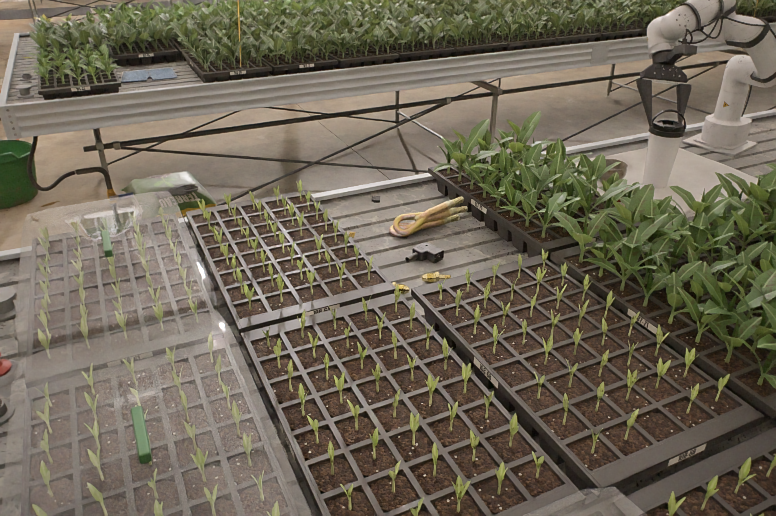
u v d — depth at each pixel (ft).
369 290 3.956
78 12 32.543
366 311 3.653
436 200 5.620
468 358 3.548
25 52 11.093
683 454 2.799
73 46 9.734
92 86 8.341
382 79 9.980
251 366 3.643
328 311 3.753
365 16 11.961
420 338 3.522
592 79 12.796
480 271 4.160
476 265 4.617
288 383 3.207
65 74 8.891
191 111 8.924
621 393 3.144
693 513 2.529
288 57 9.851
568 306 3.822
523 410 3.045
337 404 3.071
